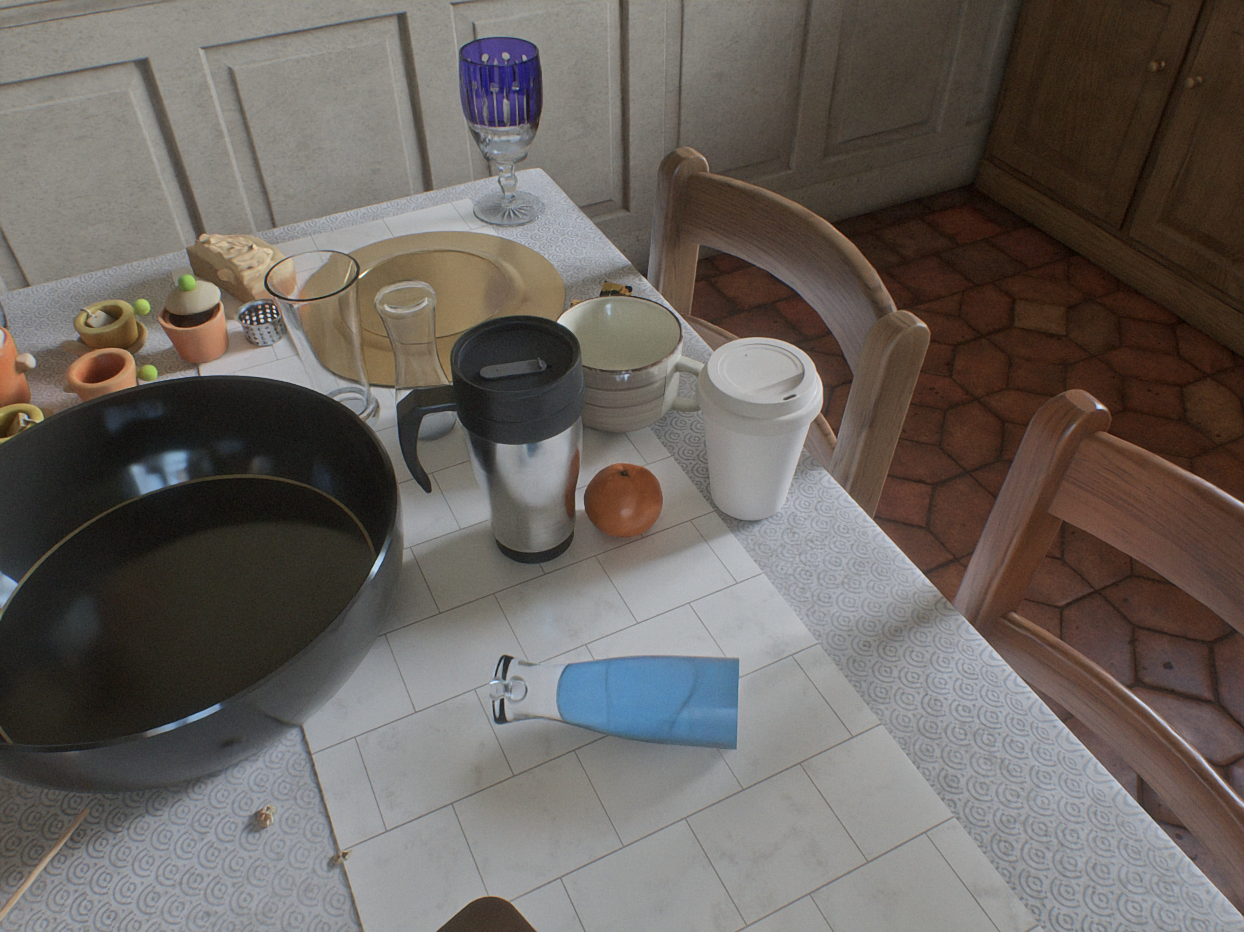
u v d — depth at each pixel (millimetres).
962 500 1863
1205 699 1540
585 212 2271
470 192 1164
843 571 730
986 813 591
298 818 595
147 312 943
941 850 574
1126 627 1641
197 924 550
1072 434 617
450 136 2000
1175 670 1578
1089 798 596
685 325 959
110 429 766
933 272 2438
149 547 750
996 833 582
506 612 706
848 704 647
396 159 1982
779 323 2289
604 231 2316
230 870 572
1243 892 614
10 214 1727
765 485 733
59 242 1792
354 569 729
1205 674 1572
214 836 587
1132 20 2137
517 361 649
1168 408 2050
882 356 758
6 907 542
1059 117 2394
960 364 2167
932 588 716
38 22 1568
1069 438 618
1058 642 716
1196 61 2033
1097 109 2290
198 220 1889
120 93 1687
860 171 2558
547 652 681
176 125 1756
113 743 534
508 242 1072
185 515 774
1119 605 1676
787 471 732
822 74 2314
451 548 752
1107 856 569
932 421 2031
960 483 1896
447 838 584
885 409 796
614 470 738
